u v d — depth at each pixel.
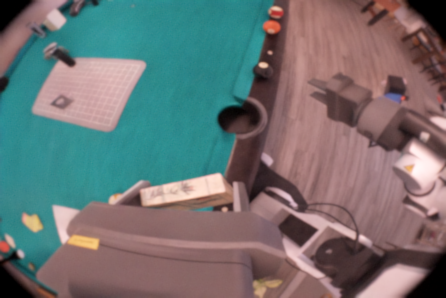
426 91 1.582
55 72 0.440
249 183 0.432
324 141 1.287
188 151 0.461
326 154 1.280
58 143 0.429
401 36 1.582
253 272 0.064
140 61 0.468
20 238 0.364
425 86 1.596
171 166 0.454
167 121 0.463
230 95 0.482
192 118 0.468
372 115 0.182
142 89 0.464
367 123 0.193
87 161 0.435
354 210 1.267
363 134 0.214
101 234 0.058
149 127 0.458
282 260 0.059
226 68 0.488
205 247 0.056
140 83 0.465
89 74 0.451
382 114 0.170
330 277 0.261
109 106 0.450
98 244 0.052
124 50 0.470
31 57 0.434
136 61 0.467
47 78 0.438
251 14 0.522
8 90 0.412
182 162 0.457
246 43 0.503
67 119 0.435
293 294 1.022
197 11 0.505
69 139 0.434
